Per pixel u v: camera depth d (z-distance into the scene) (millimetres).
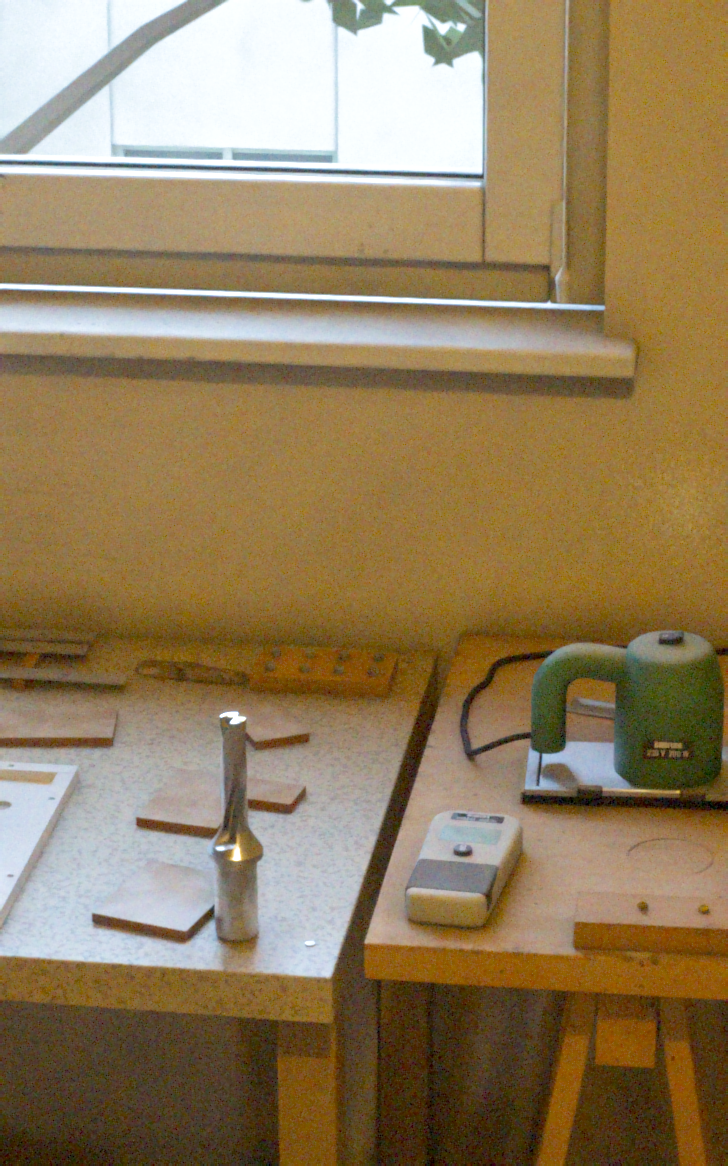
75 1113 3201
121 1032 3160
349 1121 3160
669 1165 3128
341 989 2441
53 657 2949
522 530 2916
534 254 2888
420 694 2870
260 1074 3155
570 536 2911
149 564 2978
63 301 2946
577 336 2841
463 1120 3142
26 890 2520
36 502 2972
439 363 2823
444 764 2685
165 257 2960
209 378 2906
